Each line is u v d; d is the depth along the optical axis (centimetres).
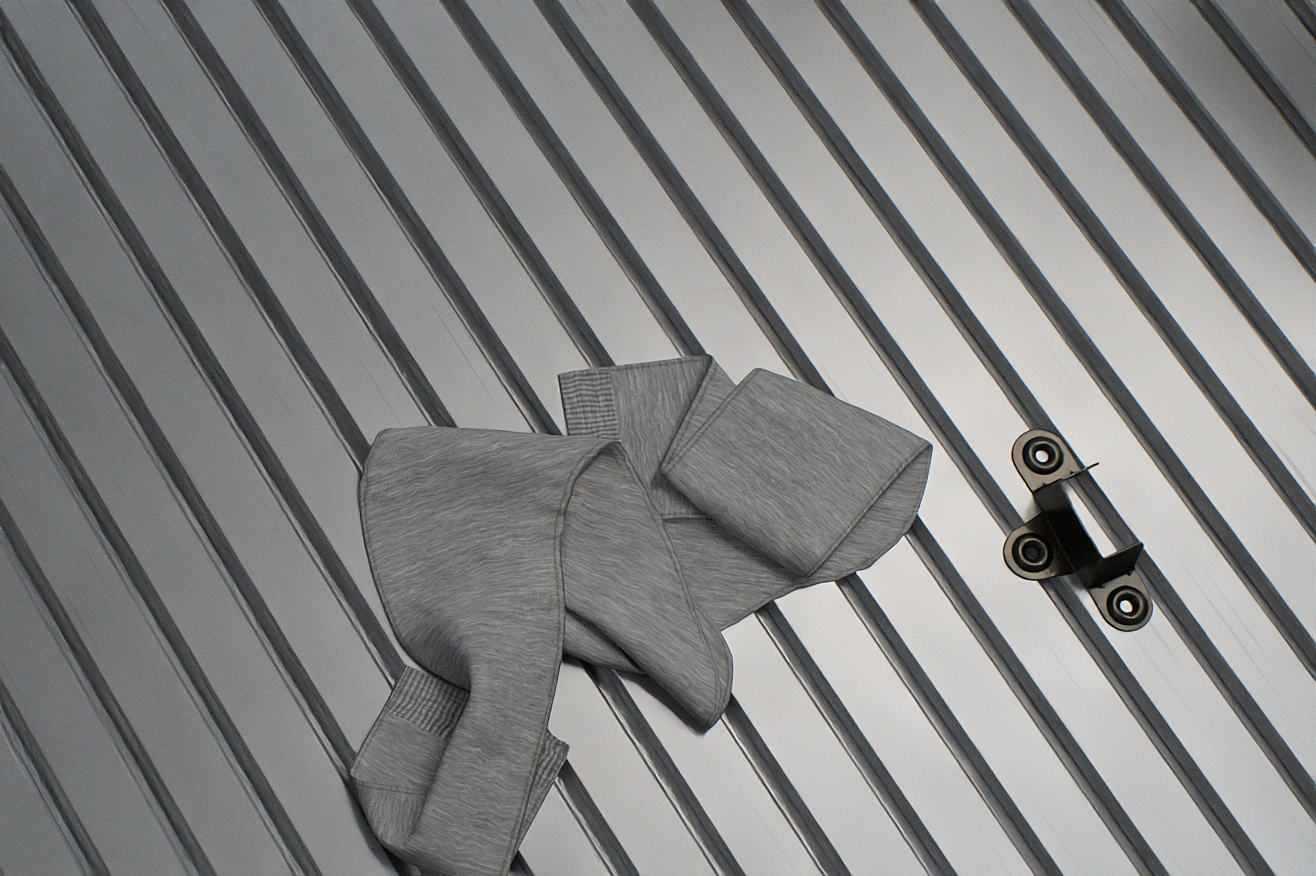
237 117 103.0
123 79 103.6
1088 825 92.1
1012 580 95.2
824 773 92.8
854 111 101.7
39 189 100.7
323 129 101.5
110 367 99.4
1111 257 100.5
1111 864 91.6
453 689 93.5
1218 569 95.3
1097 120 102.9
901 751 93.0
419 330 98.6
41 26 103.1
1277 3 103.3
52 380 98.0
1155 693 93.7
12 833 92.1
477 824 90.4
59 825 93.4
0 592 95.1
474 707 90.0
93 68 102.4
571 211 100.3
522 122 101.6
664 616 93.5
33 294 99.2
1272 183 100.6
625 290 99.1
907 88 102.0
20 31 103.0
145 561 95.5
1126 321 98.6
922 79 102.2
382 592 94.9
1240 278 99.3
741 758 93.0
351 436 98.4
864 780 92.7
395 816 91.3
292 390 97.8
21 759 93.2
